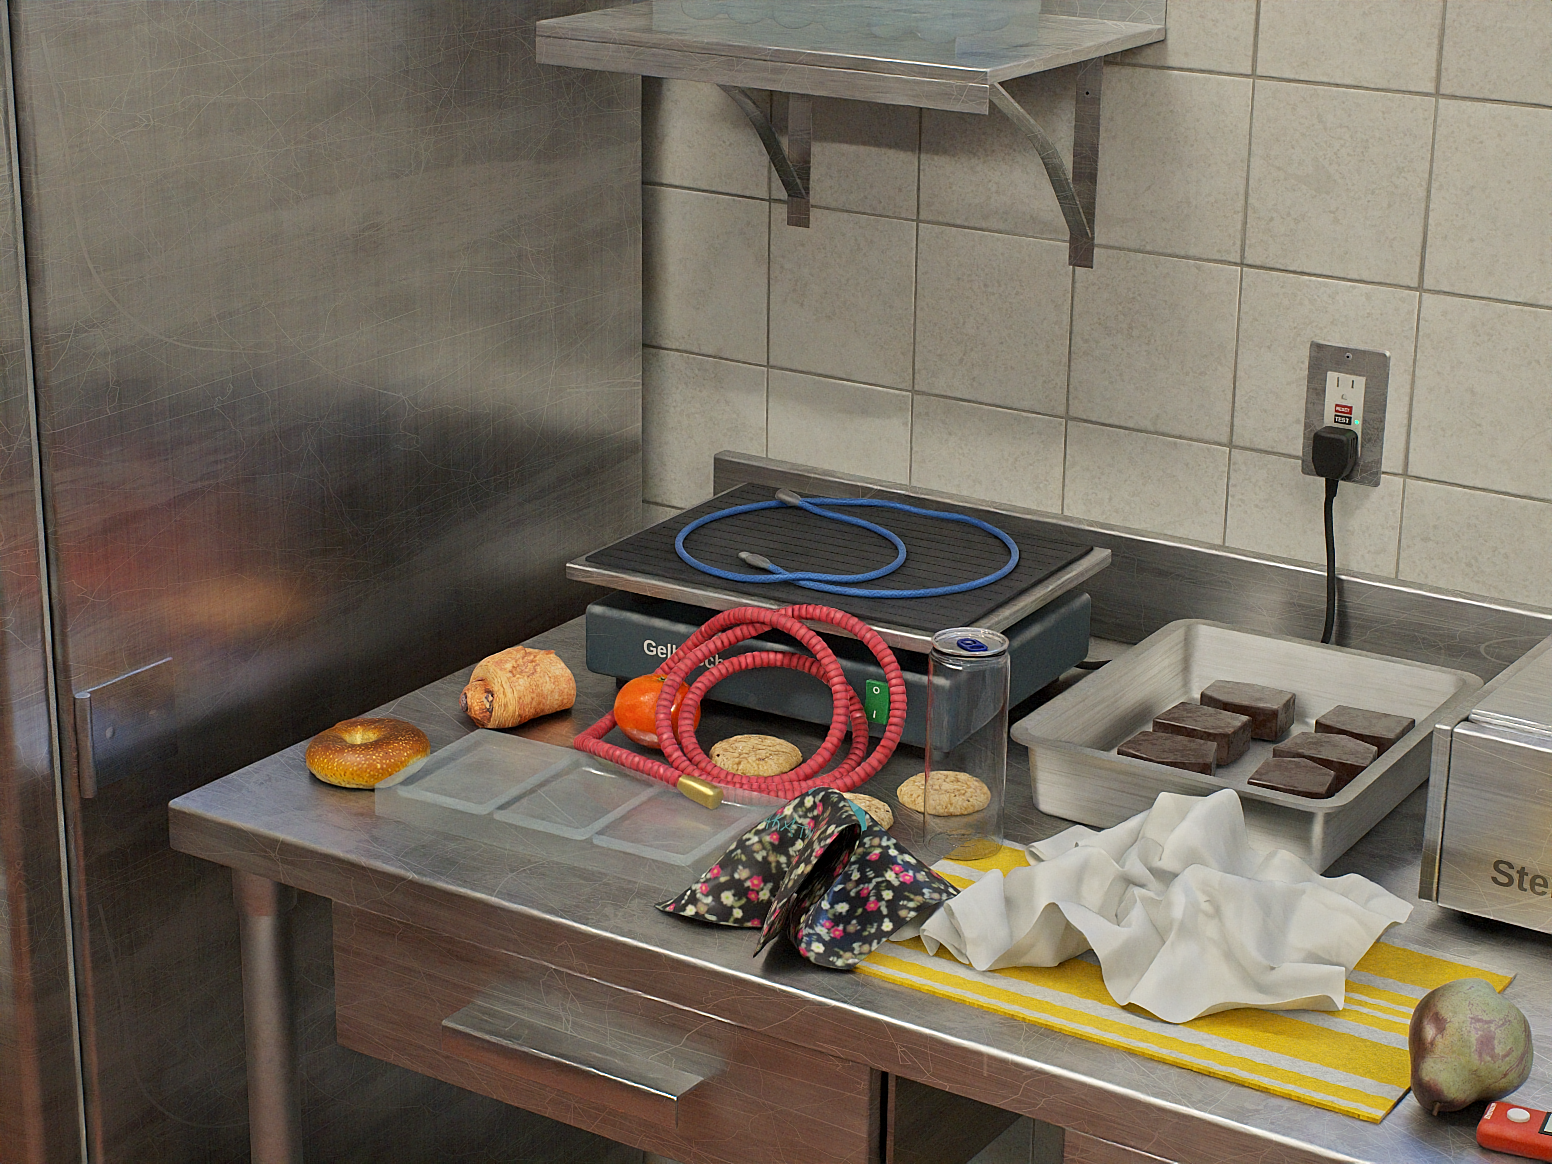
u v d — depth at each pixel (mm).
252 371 2280
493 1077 2099
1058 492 2577
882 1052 1883
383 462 2435
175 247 2184
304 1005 2480
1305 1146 1728
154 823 2281
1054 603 2423
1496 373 2329
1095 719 2277
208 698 2307
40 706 2154
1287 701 2338
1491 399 2337
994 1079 1839
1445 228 2320
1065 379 2545
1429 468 2381
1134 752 2229
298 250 2299
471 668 2475
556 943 2015
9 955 2192
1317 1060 1820
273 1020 2249
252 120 2228
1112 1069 1812
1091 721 2271
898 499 2644
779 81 2271
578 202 2597
